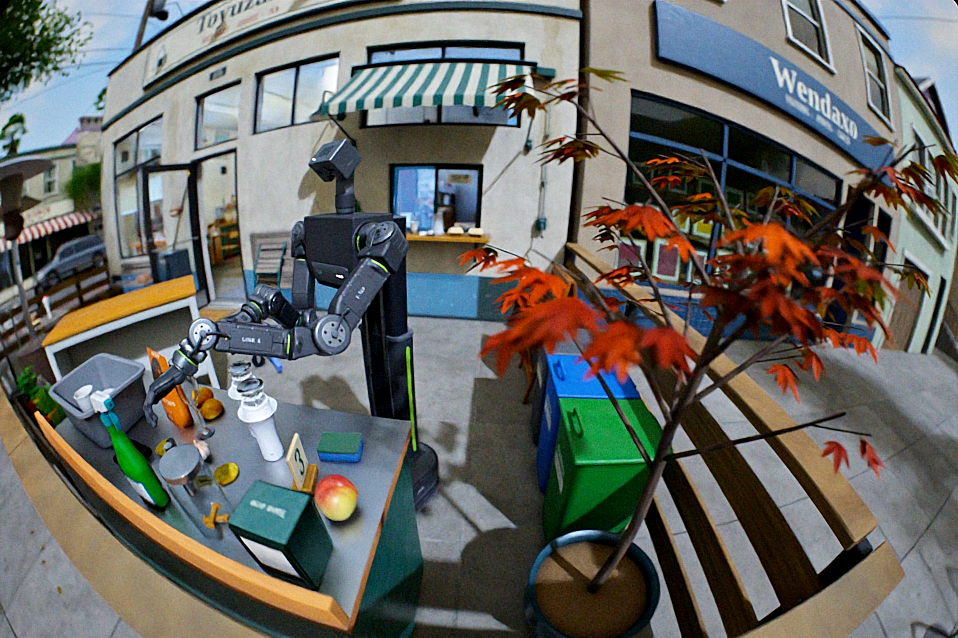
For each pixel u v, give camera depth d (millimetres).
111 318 1117
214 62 2409
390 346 1192
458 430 2021
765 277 202
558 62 2594
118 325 1174
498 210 3252
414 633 859
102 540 203
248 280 3638
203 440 603
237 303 3885
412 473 1361
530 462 1786
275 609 337
